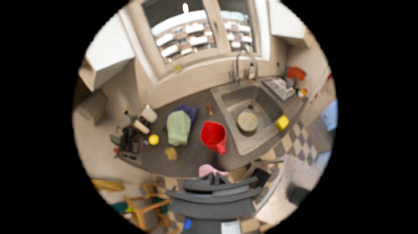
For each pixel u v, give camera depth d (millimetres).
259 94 508
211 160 261
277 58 352
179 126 346
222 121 370
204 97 532
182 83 523
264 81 456
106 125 305
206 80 547
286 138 670
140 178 535
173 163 277
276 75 544
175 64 422
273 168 501
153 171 244
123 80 284
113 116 446
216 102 468
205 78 532
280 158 203
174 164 273
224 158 253
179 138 300
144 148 361
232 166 221
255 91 536
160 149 340
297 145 407
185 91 583
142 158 306
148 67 381
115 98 330
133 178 389
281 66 424
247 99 604
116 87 272
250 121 464
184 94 602
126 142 359
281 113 289
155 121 511
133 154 325
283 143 659
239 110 576
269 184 340
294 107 232
